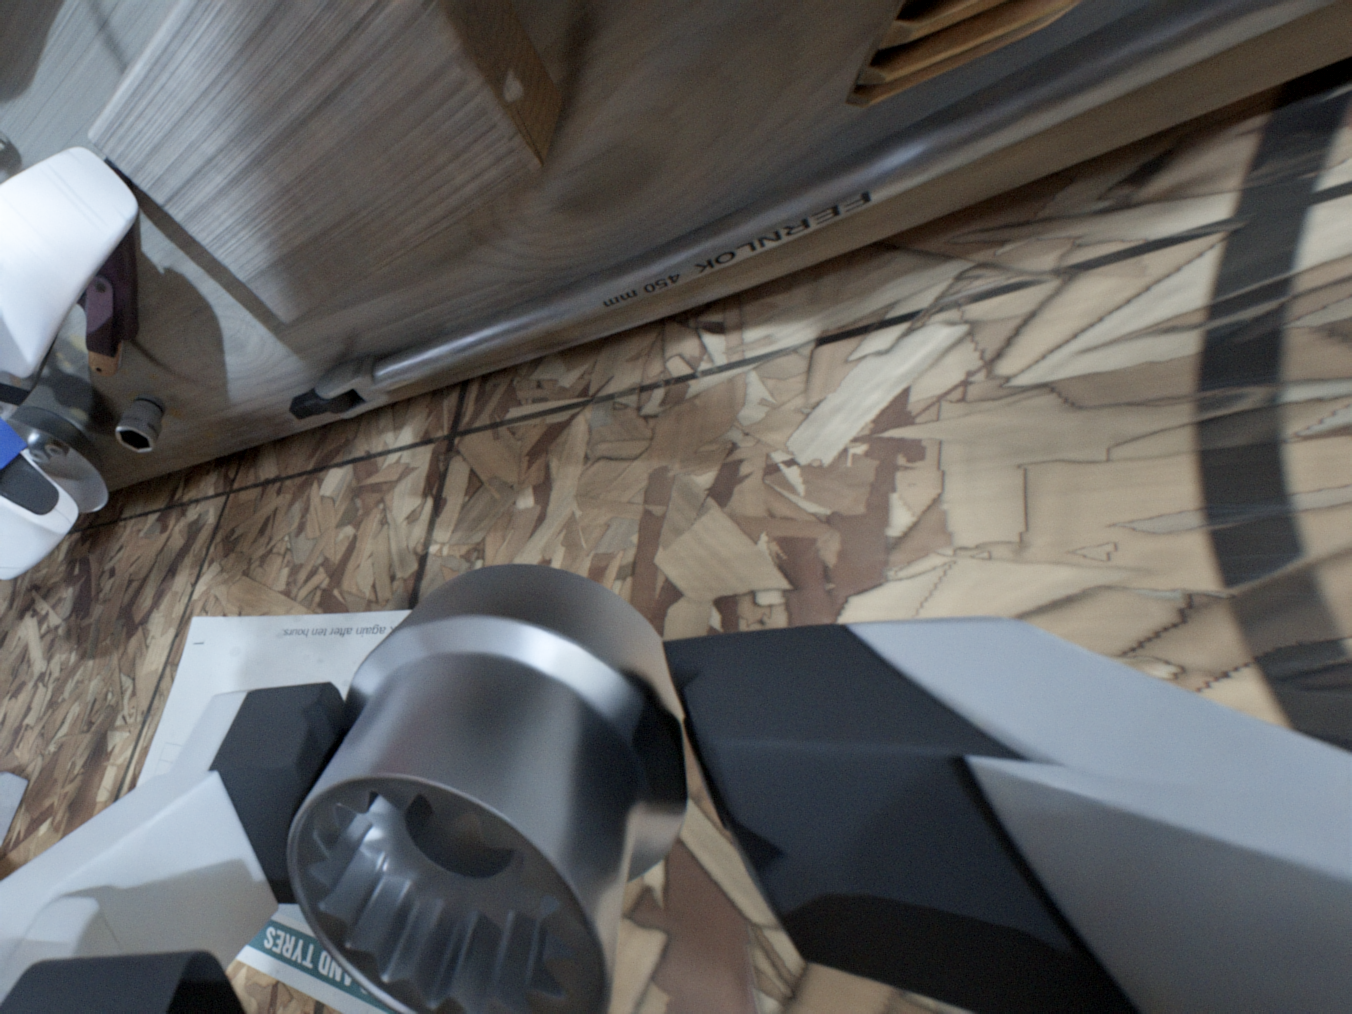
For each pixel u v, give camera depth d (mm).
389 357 417
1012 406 273
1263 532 239
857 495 277
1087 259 290
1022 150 284
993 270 300
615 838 51
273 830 70
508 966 53
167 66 280
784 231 284
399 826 62
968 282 302
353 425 518
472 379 452
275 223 326
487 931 58
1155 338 270
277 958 340
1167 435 255
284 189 309
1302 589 232
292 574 482
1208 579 237
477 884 59
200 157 309
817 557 273
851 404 296
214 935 69
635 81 274
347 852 60
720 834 250
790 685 51
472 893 59
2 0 322
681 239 302
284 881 72
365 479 478
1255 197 282
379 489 462
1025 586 247
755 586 280
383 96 262
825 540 275
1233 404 255
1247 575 236
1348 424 246
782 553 280
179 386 527
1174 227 285
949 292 302
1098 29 258
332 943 57
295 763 65
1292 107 293
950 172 288
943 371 287
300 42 256
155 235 408
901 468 276
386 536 436
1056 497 255
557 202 314
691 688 54
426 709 57
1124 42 252
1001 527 256
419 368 399
